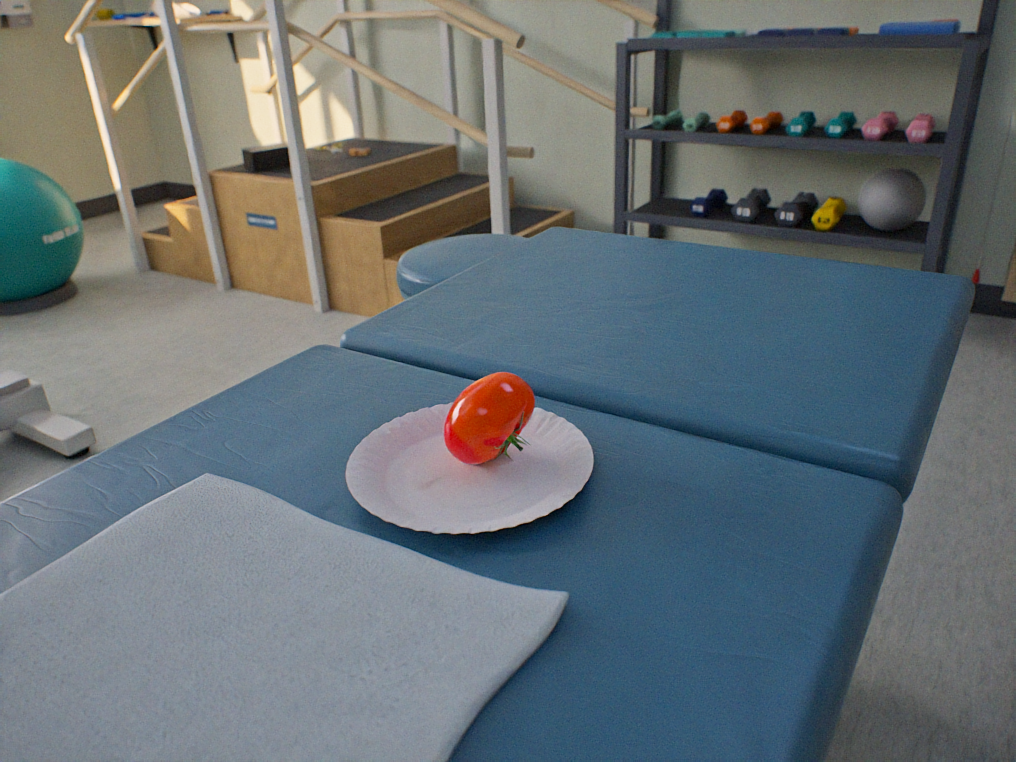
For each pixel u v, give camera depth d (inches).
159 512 27.91
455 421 28.39
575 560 24.90
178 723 19.73
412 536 26.37
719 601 22.98
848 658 21.40
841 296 44.31
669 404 33.97
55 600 24.01
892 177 94.36
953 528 64.32
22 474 78.19
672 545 25.36
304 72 150.17
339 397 35.80
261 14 145.19
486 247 67.99
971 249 101.73
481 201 122.86
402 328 42.89
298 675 20.96
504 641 21.65
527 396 28.92
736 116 104.54
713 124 108.91
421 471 29.89
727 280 47.48
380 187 119.20
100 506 28.77
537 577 24.26
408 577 24.21
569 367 37.57
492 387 28.38
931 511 66.46
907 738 46.90
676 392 34.80
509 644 21.54
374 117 145.38
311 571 24.75
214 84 164.54
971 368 89.87
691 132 100.90
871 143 90.35
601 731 19.15
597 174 125.82
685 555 24.89
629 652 21.37
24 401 83.47
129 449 32.40
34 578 24.95
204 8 157.62
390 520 26.17
